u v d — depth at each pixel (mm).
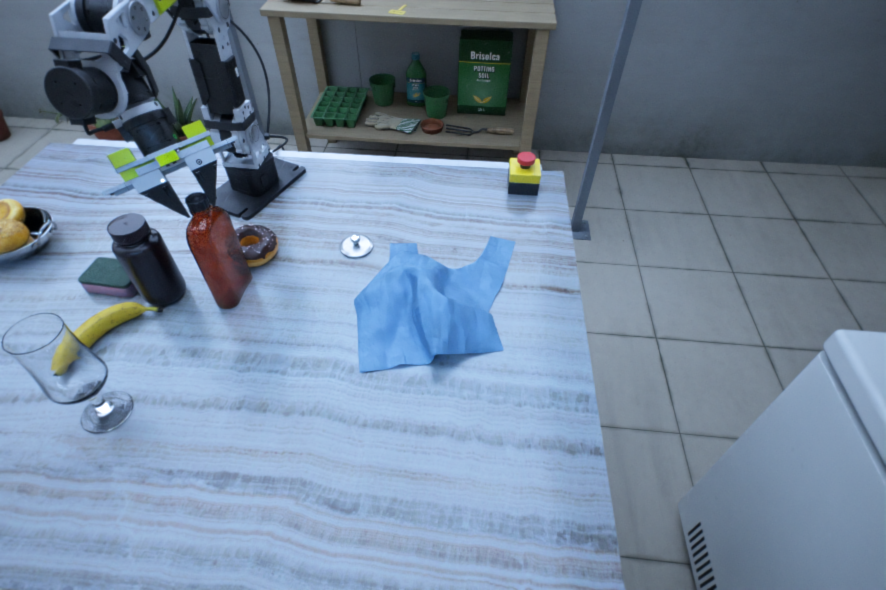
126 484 696
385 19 1948
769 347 1931
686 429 1696
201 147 762
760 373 1851
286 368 826
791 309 2062
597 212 2480
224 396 790
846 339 886
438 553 639
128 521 664
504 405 783
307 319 896
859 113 2554
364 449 732
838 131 2630
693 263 2240
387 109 2548
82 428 752
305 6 1993
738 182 2659
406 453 729
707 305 2073
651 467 1605
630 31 1725
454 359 841
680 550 1442
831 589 873
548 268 989
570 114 2689
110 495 686
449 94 2426
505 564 632
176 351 847
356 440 741
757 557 1084
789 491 995
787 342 1948
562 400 790
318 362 834
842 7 2230
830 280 2176
